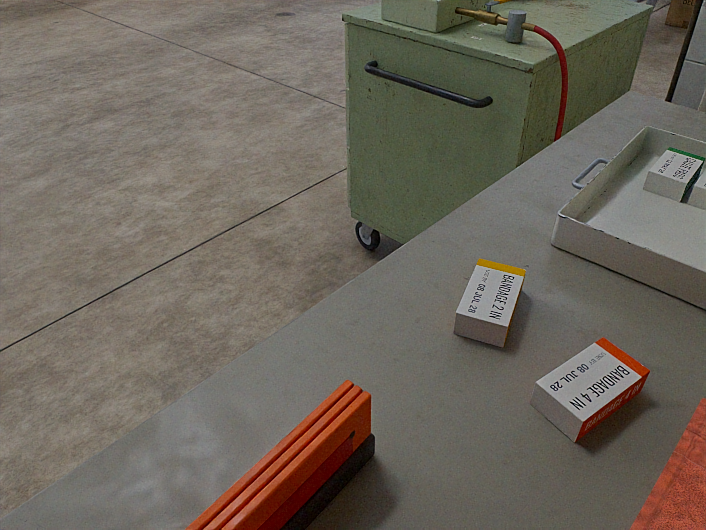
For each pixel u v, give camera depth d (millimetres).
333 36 4371
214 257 2231
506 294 636
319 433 437
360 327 644
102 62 3998
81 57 4094
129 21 4790
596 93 1745
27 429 1611
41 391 1719
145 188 2641
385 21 1640
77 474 501
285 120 3195
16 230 2388
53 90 3607
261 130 3100
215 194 2593
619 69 1807
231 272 2159
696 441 517
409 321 650
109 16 4930
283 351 616
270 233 2352
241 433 535
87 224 2417
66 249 2280
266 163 2812
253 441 528
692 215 806
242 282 2113
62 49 4250
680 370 589
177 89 3574
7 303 2030
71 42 4378
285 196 2573
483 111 1532
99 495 485
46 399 1695
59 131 3132
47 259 2230
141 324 1944
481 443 525
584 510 472
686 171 841
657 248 746
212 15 4877
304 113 3266
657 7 5071
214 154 2891
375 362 603
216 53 4097
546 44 1478
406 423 543
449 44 1503
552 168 920
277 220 2425
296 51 4106
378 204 2008
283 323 1945
